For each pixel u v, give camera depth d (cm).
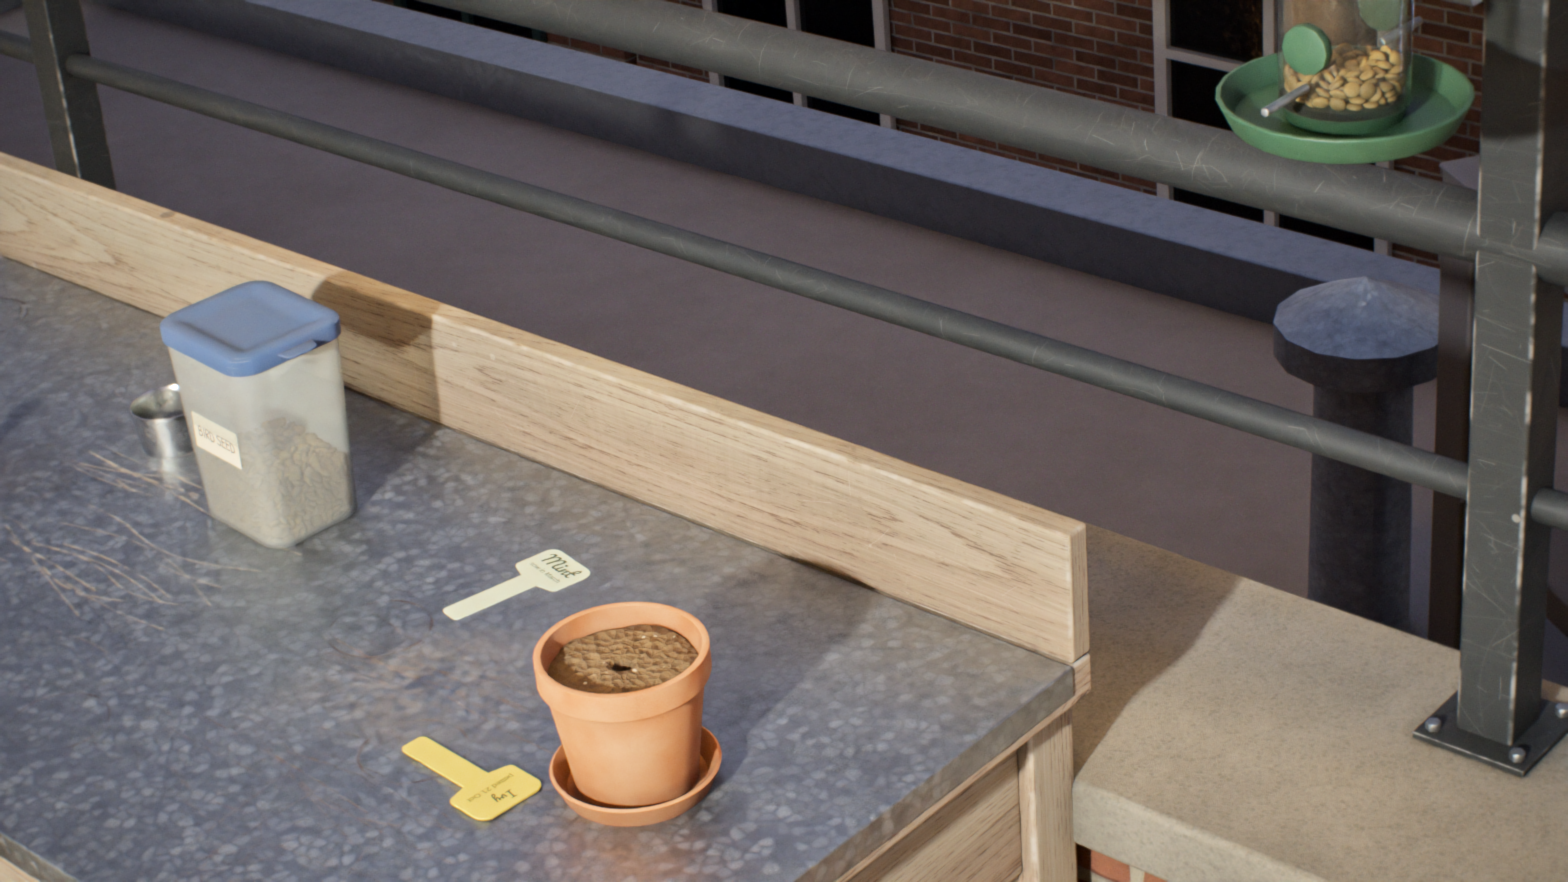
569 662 161.3
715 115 468.4
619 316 425.4
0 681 179.5
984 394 394.2
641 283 435.0
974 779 166.7
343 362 211.2
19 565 192.6
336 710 173.6
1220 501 363.3
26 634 184.4
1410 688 184.2
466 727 170.9
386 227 462.1
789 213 453.8
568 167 478.1
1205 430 380.1
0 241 239.3
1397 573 319.4
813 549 183.5
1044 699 170.0
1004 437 382.8
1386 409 309.0
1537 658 176.3
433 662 177.6
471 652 178.3
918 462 378.6
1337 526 316.7
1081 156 180.9
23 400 215.1
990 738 166.6
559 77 489.9
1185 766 178.7
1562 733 177.6
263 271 213.5
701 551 187.1
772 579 183.3
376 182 479.3
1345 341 302.9
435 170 228.5
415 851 160.2
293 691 175.9
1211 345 401.8
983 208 434.6
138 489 200.9
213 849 161.7
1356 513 314.8
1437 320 305.6
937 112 187.4
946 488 173.5
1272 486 365.6
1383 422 309.5
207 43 549.0
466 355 200.3
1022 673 171.4
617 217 216.3
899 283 427.8
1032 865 177.9
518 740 169.3
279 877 158.9
